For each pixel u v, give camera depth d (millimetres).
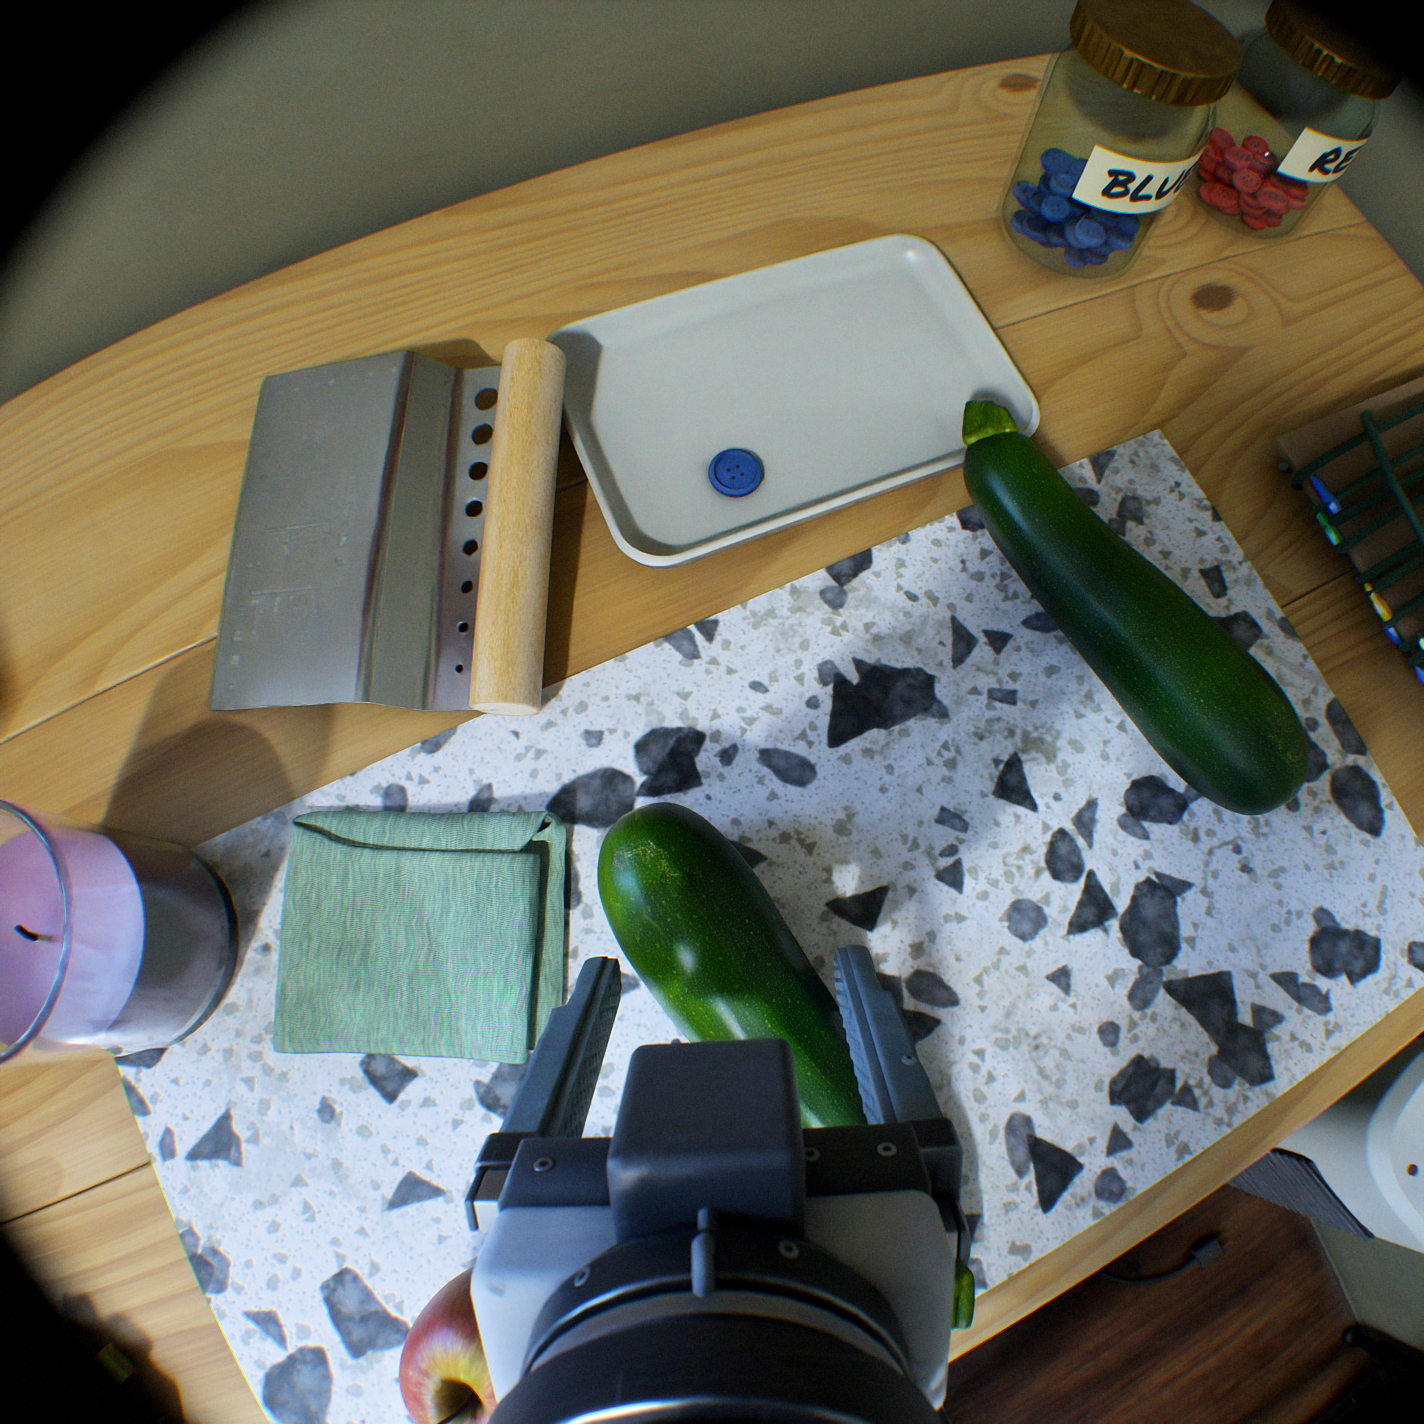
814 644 328
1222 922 311
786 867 304
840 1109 246
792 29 378
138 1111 262
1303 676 342
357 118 322
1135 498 359
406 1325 253
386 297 360
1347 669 347
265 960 281
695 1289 107
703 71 381
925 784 316
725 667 323
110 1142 259
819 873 304
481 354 355
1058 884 310
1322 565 360
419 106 332
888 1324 117
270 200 336
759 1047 152
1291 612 352
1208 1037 299
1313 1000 305
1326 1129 522
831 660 327
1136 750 327
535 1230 132
